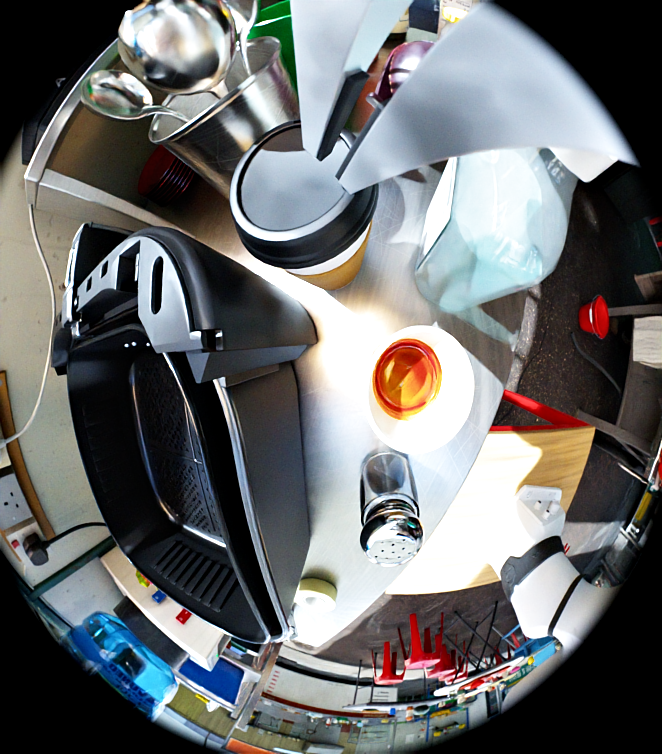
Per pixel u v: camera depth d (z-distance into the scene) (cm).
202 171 9.7
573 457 20.3
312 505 19.0
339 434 17.9
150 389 21.1
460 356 9.7
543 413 36.5
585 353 60.8
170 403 20.4
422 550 28.9
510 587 13.2
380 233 15.9
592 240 52.7
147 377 21.1
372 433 17.2
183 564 16.3
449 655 91.7
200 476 20.1
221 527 7.4
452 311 15.1
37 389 11.8
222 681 18.9
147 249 5.1
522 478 24.0
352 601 19.2
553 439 22.1
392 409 14.7
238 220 7.0
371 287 16.4
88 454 14.1
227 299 5.8
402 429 12.4
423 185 14.5
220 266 6.2
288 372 16.1
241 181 7.0
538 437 23.1
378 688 110.3
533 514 18.5
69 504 15.9
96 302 7.1
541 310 75.2
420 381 14.2
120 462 18.5
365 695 98.2
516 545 17.5
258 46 5.0
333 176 6.3
